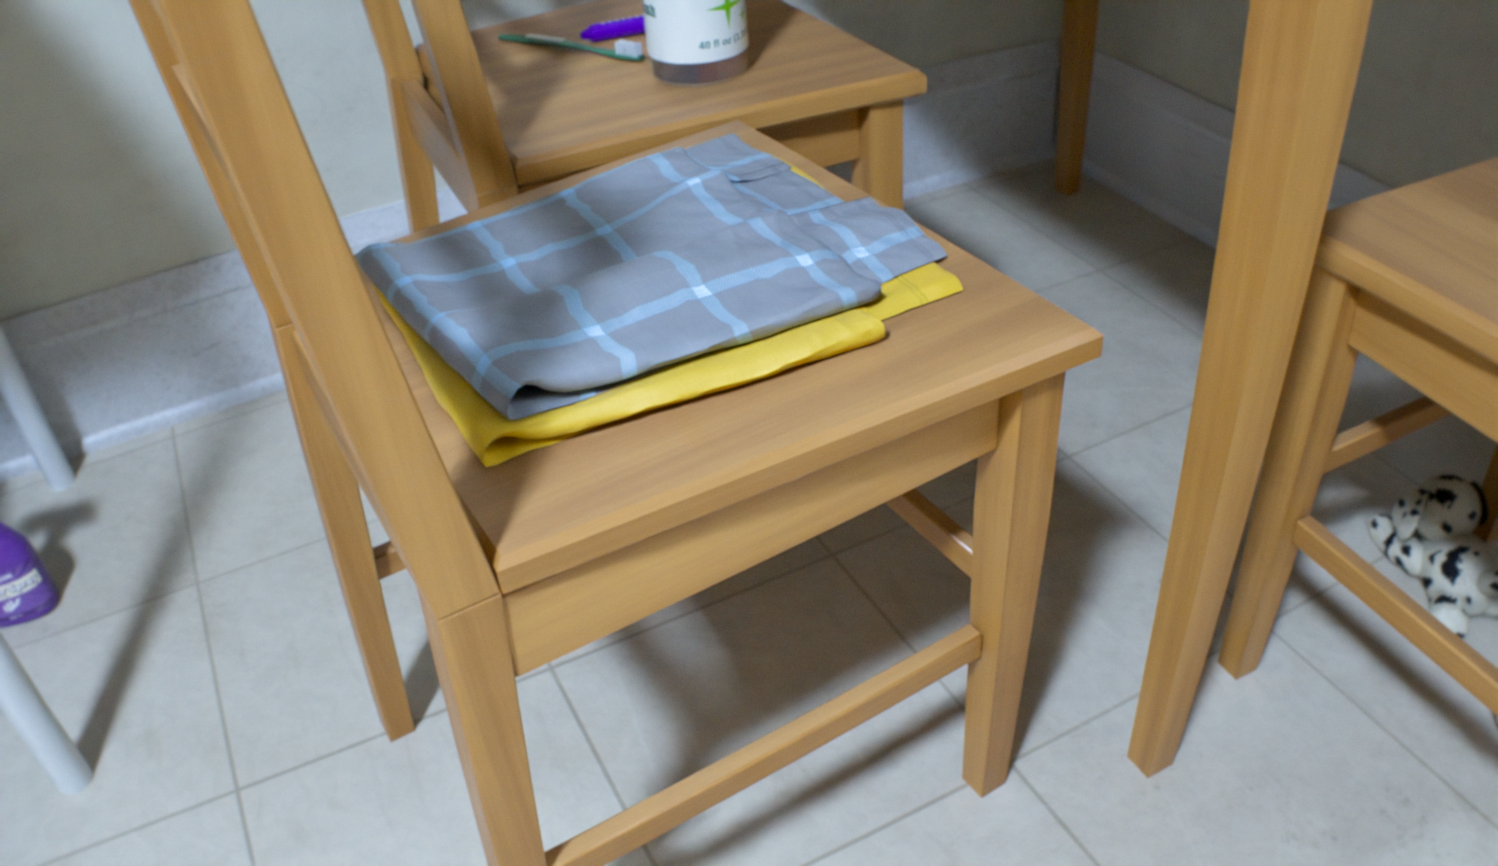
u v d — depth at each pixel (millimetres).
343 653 1137
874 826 956
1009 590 818
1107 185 1850
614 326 682
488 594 577
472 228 822
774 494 660
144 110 1273
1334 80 605
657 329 679
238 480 1366
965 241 1726
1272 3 595
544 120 1012
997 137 1878
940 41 1744
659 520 607
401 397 496
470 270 768
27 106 1209
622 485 611
